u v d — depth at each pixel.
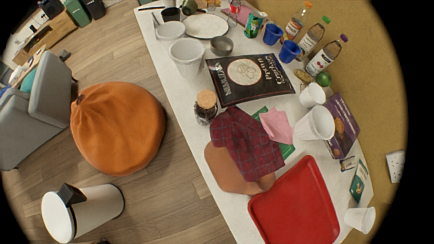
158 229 0.890
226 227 0.903
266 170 0.345
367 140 0.338
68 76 1.110
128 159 0.859
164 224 0.907
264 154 0.359
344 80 0.384
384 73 0.200
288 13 0.481
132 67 1.371
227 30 0.509
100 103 0.791
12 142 0.579
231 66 0.405
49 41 1.512
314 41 0.366
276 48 0.510
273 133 0.355
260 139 0.361
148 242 0.846
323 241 0.262
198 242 0.861
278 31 0.460
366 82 0.287
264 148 0.365
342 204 0.302
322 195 0.317
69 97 1.072
